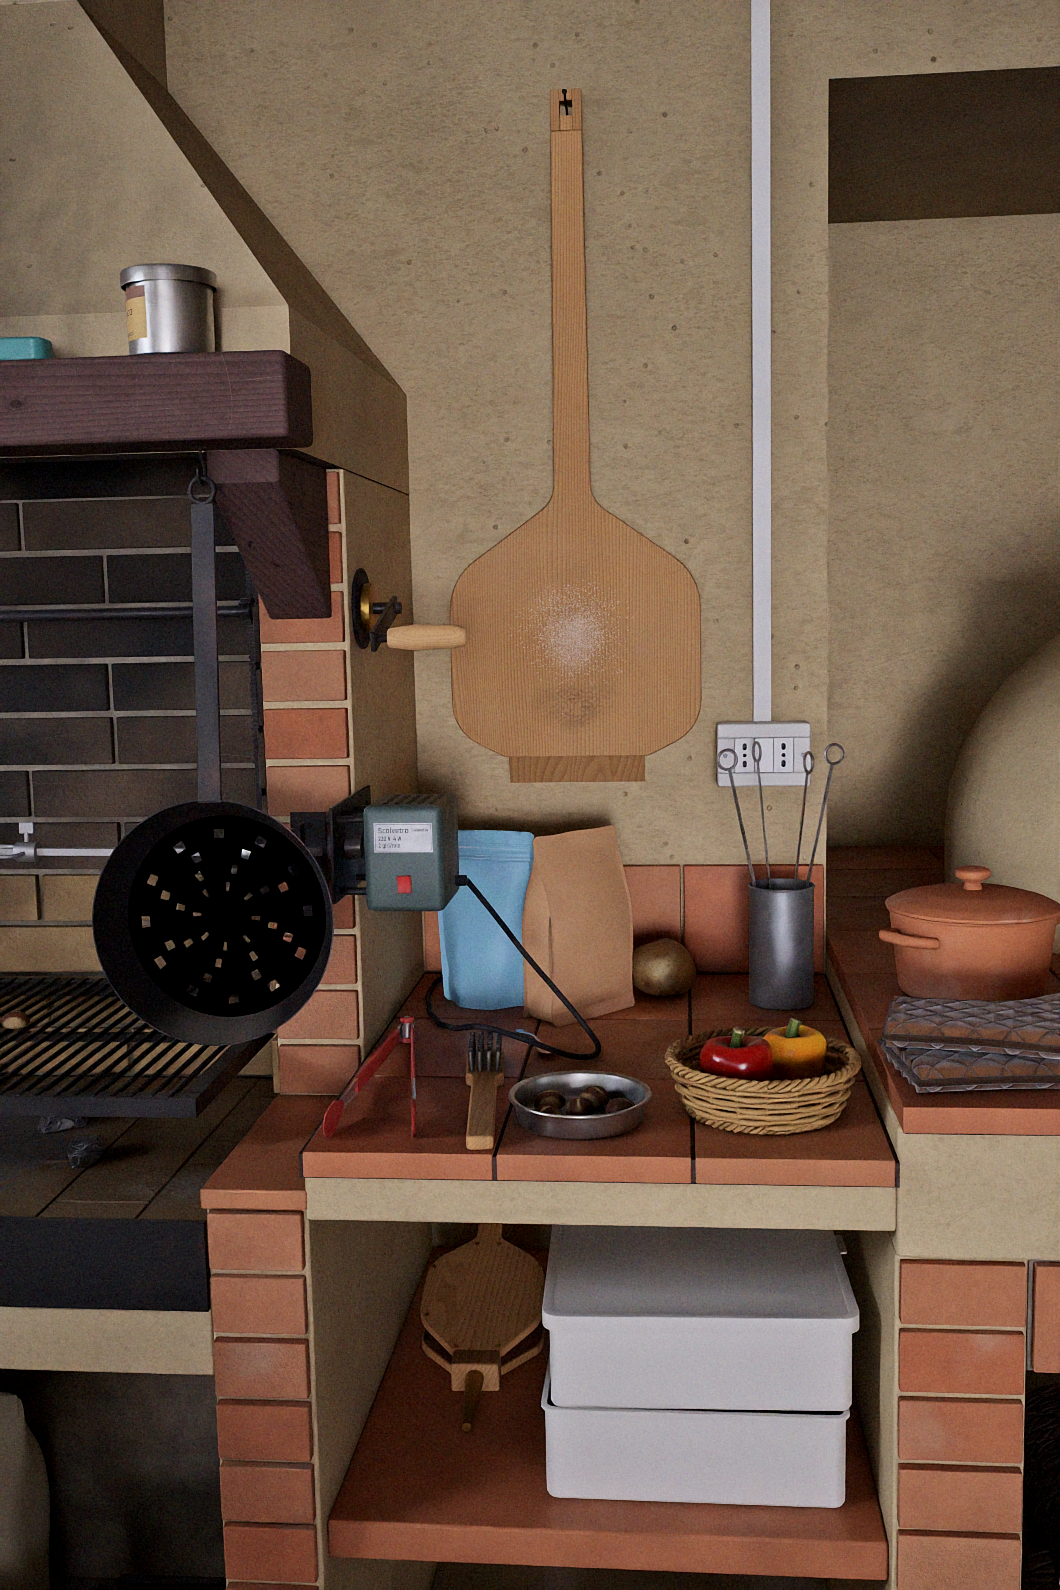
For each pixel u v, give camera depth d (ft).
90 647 6.444
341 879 5.140
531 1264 6.258
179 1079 6.623
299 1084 5.558
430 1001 6.235
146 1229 4.745
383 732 5.968
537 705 6.522
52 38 5.395
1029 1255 4.473
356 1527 4.903
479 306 6.468
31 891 6.599
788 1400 4.888
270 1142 5.098
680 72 6.269
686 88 6.274
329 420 5.095
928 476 8.738
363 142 6.430
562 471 6.398
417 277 6.477
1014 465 8.684
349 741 5.416
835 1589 6.493
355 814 5.369
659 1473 4.952
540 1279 6.168
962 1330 4.542
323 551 5.201
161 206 4.862
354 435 5.484
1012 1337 4.507
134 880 4.732
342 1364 5.162
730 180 6.304
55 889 6.586
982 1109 4.372
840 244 8.625
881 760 8.967
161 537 6.352
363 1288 5.508
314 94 6.425
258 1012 4.717
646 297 6.396
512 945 6.136
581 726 6.513
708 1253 5.334
